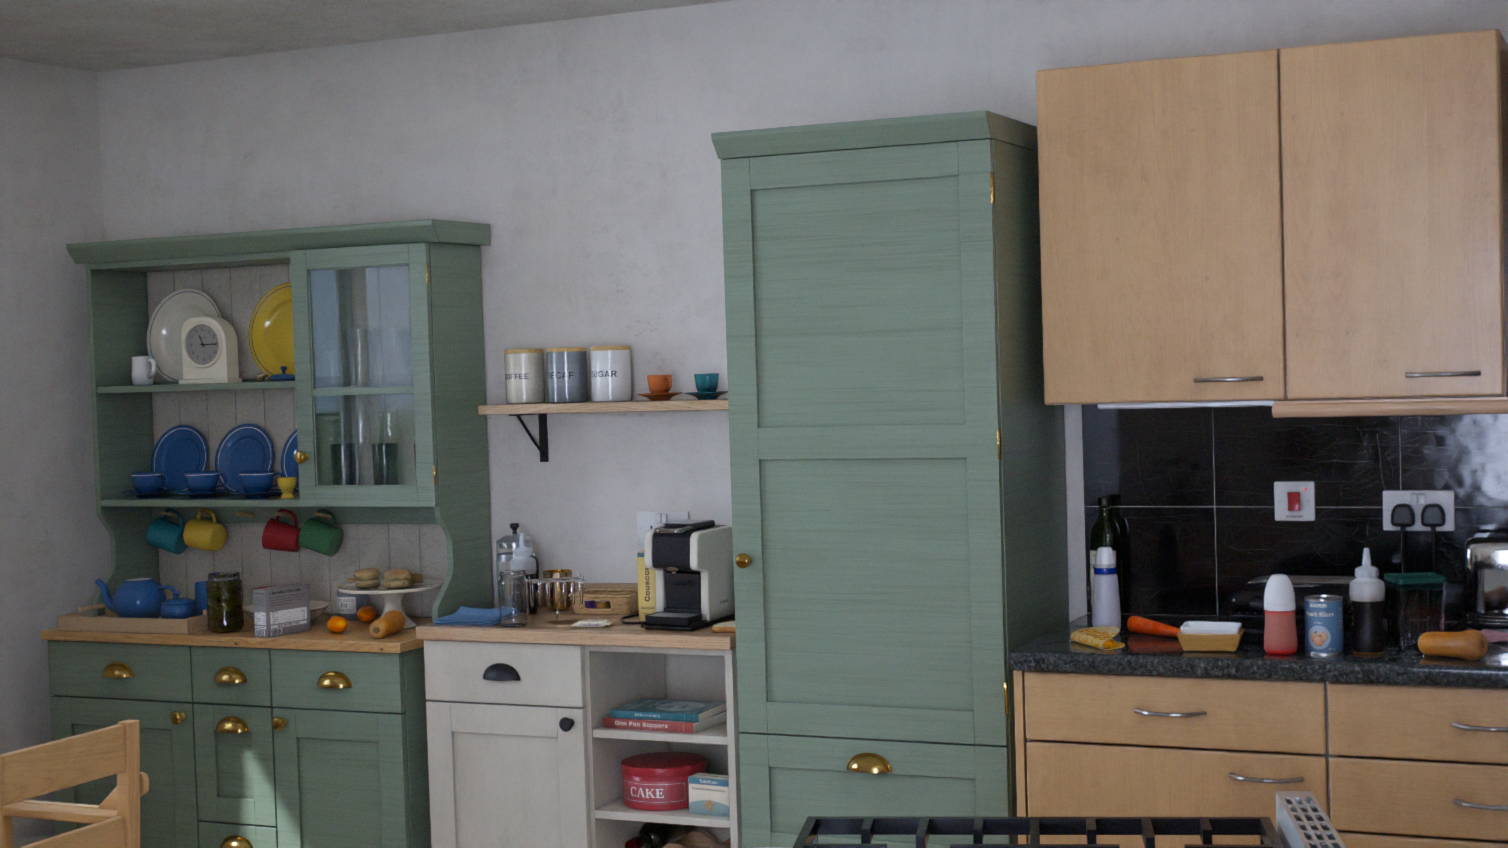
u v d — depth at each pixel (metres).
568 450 5.159
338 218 5.419
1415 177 3.968
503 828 4.780
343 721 4.935
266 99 5.498
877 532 4.276
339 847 4.967
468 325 5.162
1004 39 4.634
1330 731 3.827
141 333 5.639
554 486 5.181
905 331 4.228
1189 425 4.490
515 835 4.767
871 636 4.292
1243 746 3.896
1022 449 4.298
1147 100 4.179
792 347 4.337
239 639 5.039
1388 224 3.994
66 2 4.657
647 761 4.744
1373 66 3.991
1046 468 4.464
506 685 4.749
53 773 3.450
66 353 5.612
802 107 4.849
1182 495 4.504
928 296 4.204
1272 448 4.417
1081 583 4.619
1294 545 4.408
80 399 5.659
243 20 4.969
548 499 5.191
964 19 4.672
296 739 4.997
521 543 4.973
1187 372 4.171
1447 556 4.277
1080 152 4.243
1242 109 4.100
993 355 4.143
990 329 4.143
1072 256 4.260
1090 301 4.249
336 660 4.935
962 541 4.198
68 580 5.606
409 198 5.322
